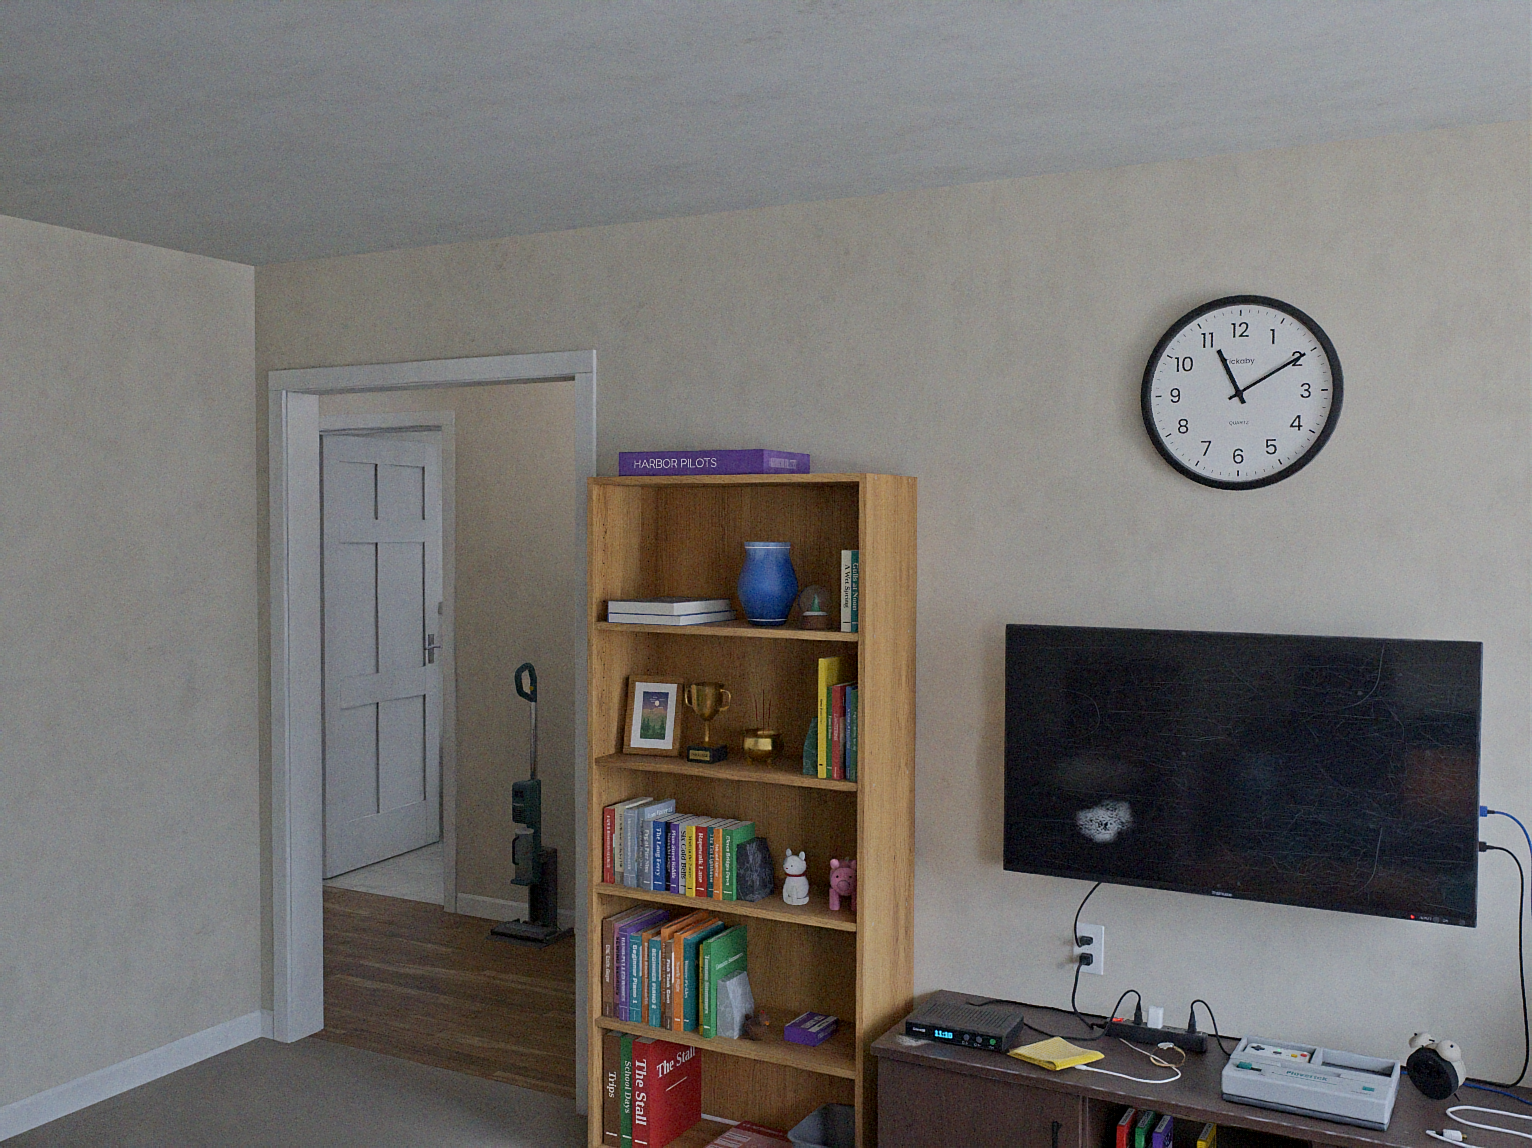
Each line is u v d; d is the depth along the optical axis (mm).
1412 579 2926
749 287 3637
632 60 2470
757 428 3638
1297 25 2284
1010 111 2766
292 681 4459
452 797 5972
